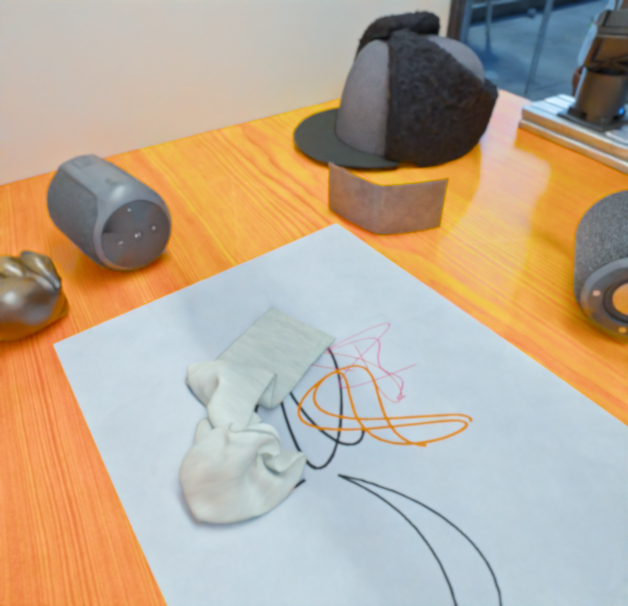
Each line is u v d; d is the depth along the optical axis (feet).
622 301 1.177
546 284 1.436
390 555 0.880
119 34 1.909
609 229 1.198
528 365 1.205
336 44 2.445
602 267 1.144
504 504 0.946
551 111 2.176
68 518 0.943
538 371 1.190
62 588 0.849
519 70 10.241
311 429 1.079
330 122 2.309
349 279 1.473
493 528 0.912
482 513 0.934
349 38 2.465
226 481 0.882
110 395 1.164
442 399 1.133
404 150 1.946
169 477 1.003
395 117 1.877
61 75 1.880
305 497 0.964
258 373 1.146
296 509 0.947
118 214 1.352
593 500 0.946
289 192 1.885
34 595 0.844
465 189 1.867
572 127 2.052
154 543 0.904
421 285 1.444
